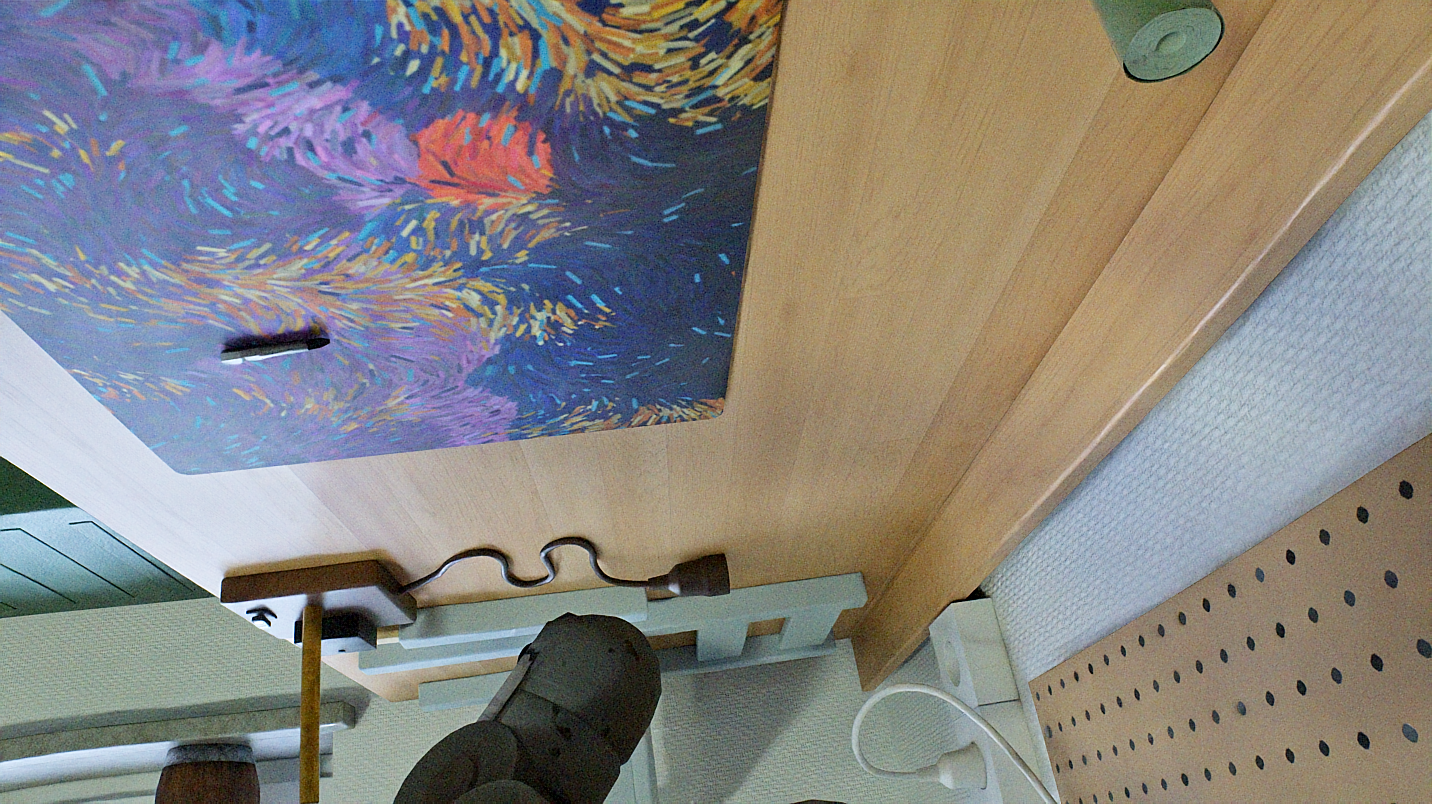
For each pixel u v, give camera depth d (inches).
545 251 16.00
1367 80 11.68
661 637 43.09
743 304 18.61
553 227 15.45
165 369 17.52
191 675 49.41
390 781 47.26
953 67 13.68
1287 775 15.51
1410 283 13.09
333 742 48.06
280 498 23.66
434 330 17.68
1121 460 22.28
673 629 37.02
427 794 3.58
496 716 3.80
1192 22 9.98
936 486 29.93
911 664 43.37
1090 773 23.42
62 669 49.31
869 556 36.04
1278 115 13.45
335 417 20.12
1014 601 30.02
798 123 14.26
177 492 22.53
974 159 15.63
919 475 28.81
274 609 28.76
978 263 18.51
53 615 50.65
